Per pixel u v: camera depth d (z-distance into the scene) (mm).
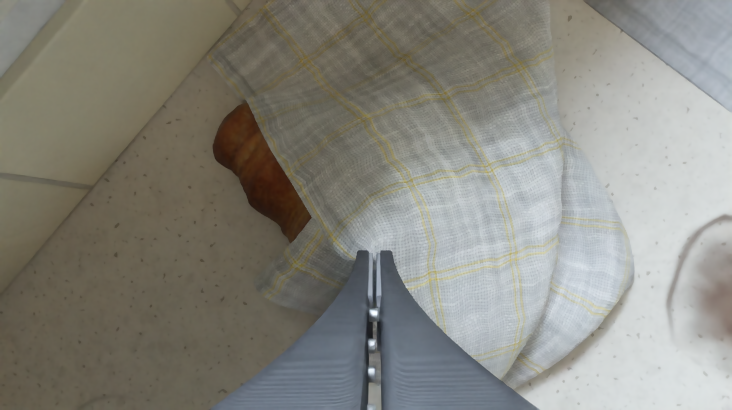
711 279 235
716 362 234
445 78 220
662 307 237
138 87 236
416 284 180
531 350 224
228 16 254
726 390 233
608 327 239
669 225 238
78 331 263
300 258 207
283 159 210
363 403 101
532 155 209
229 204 258
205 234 259
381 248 173
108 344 261
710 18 240
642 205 240
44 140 212
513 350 206
